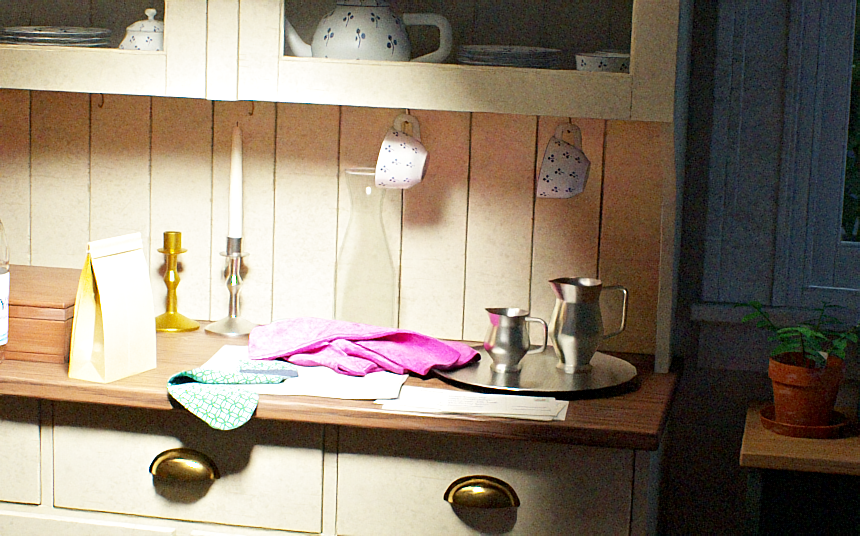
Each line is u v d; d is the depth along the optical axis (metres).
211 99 2.715
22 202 3.100
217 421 2.585
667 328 2.822
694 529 3.001
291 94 2.692
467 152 2.953
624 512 2.558
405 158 2.794
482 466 2.584
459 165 2.958
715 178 2.875
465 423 2.539
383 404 2.585
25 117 3.075
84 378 2.649
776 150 2.863
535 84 2.627
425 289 3.001
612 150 2.911
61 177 3.081
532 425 2.523
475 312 2.992
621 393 2.698
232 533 2.671
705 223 2.891
